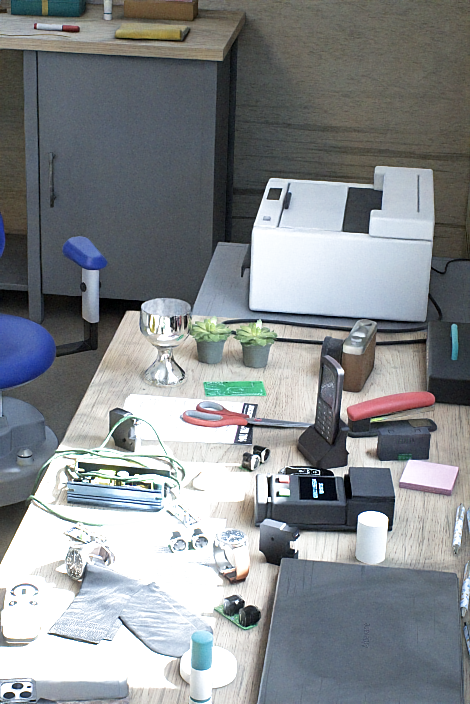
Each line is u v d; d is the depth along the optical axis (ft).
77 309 15.789
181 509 6.891
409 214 9.223
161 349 8.142
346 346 8.095
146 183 14.654
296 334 8.928
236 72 15.896
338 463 7.345
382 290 9.318
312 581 6.229
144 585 6.232
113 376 8.277
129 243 14.914
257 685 5.680
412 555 6.603
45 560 6.465
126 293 15.124
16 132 16.575
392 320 9.455
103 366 8.399
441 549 6.660
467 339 8.508
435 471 7.280
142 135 14.472
